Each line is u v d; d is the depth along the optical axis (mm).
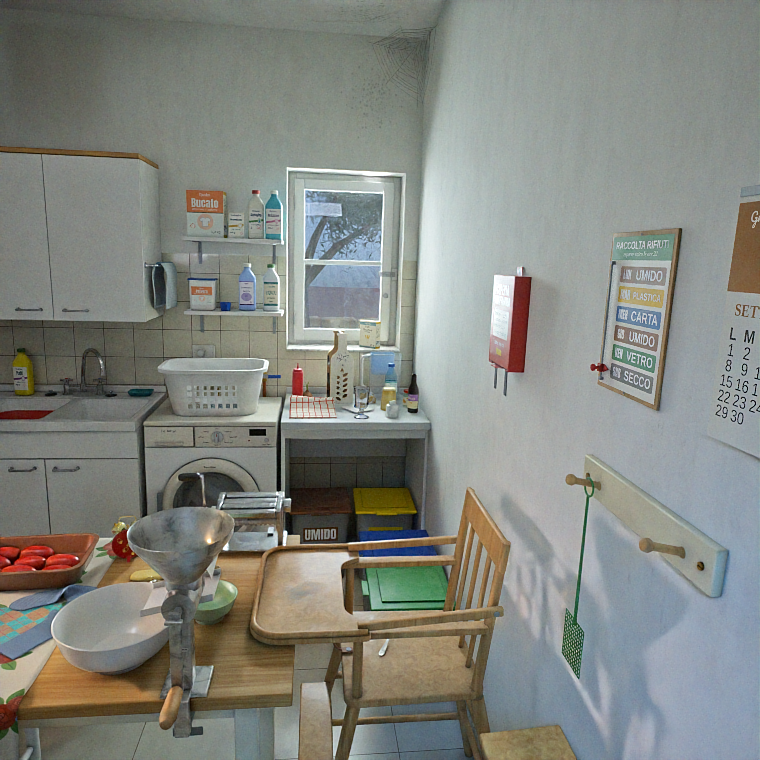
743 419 761
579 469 1249
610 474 1083
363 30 2934
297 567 1632
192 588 1135
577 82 1277
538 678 1462
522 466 1588
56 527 2726
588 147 1223
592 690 1182
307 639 1328
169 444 2714
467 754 1967
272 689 1198
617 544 1091
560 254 1357
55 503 2704
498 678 1772
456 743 2027
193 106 2973
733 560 791
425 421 2813
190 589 1133
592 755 1179
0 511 2685
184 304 3155
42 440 2644
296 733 2048
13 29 2825
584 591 1221
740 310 769
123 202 2701
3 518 2692
